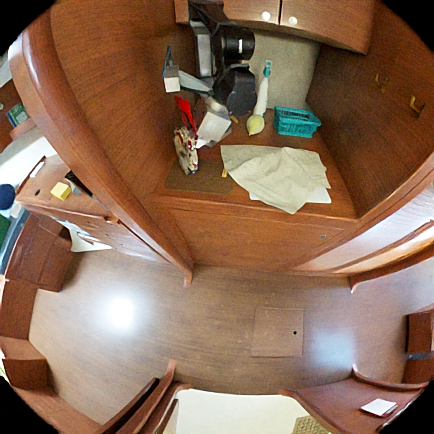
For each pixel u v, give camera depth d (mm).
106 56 152
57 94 103
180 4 223
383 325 819
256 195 412
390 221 339
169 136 470
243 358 832
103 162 214
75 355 724
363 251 564
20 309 687
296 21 232
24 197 589
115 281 1090
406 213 299
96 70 149
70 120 136
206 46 320
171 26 276
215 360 827
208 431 513
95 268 1135
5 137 402
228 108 230
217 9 176
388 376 515
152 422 311
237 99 218
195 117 317
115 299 1016
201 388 718
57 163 732
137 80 250
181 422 551
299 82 674
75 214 507
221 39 160
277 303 1025
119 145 256
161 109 382
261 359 823
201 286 1097
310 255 680
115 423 215
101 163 210
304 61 576
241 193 421
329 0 126
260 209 372
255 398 667
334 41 253
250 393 693
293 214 369
